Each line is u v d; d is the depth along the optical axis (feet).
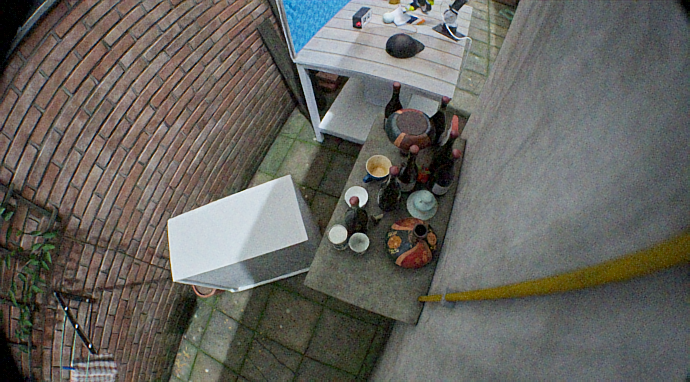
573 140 0.915
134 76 2.547
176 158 4.048
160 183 3.823
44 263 1.534
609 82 0.634
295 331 5.411
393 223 3.418
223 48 4.085
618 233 0.521
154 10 2.270
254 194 4.002
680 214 0.271
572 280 0.591
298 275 5.922
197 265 3.567
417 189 3.592
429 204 3.273
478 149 2.925
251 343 5.281
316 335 5.373
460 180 3.517
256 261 4.080
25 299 1.092
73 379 1.318
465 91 8.015
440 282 2.685
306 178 6.892
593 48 0.733
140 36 2.313
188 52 3.336
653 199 0.387
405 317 2.950
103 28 1.648
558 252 0.848
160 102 3.237
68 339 1.856
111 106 2.357
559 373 0.532
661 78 0.328
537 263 0.988
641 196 0.442
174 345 4.941
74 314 2.089
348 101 6.902
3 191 0.840
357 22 4.730
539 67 1.429
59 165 1.757
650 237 0.374
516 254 1.234
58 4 0.779
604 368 0.363
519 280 1.097
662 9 0.215
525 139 1.534
